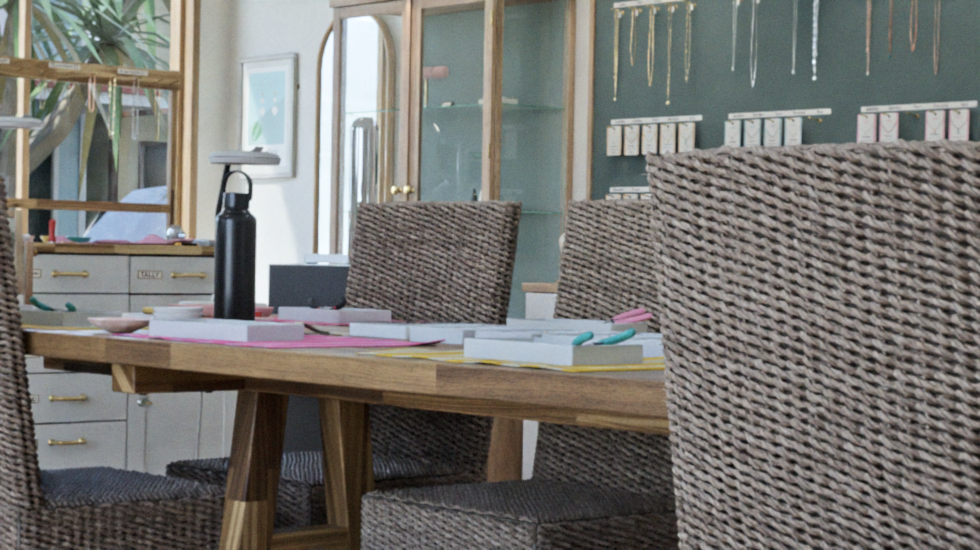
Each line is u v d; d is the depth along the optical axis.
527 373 2.409
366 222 4.322
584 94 7.186
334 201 7.603
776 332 1.997
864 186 1.891
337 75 7.596
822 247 1.936
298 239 8.435
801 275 1.960
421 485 3.874
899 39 6.146
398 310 4.223
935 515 1.891
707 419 2.089
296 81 8.444
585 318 3.812
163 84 6.248
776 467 2.032
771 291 1.989
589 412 2.822
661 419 2.721
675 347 2.115
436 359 2.609
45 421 5.604
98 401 5.715
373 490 3.639
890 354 1.905
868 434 1.926
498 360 2.620
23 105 8.217
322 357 2.706
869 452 1.936
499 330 3.116
